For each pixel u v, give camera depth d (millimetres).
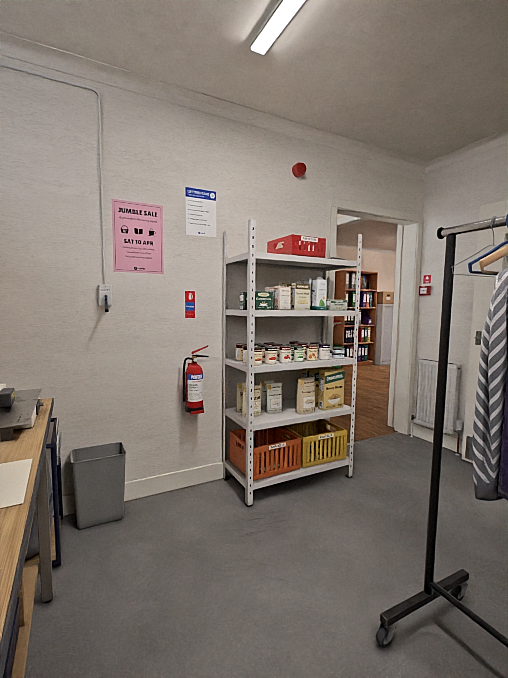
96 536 1858
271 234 2518
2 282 1813
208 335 2366
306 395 2330
